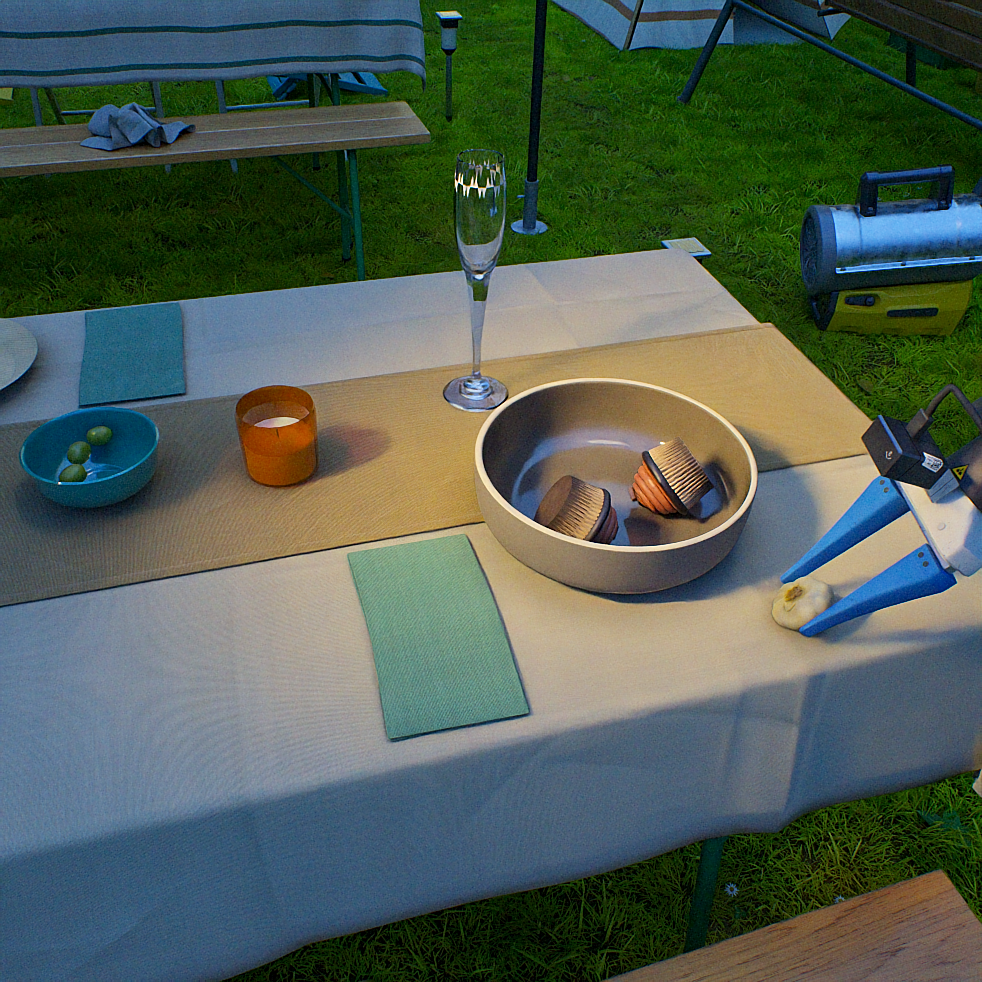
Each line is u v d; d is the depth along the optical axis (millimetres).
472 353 1086
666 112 4085
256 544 827
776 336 1134
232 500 871
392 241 3036
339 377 1039
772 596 801
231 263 2895
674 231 3162
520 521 759
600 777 739
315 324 1125
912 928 898
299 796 652
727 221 3264
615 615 779
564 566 759
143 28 2445
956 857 1452
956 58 3297
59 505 859
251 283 2802
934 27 3286
